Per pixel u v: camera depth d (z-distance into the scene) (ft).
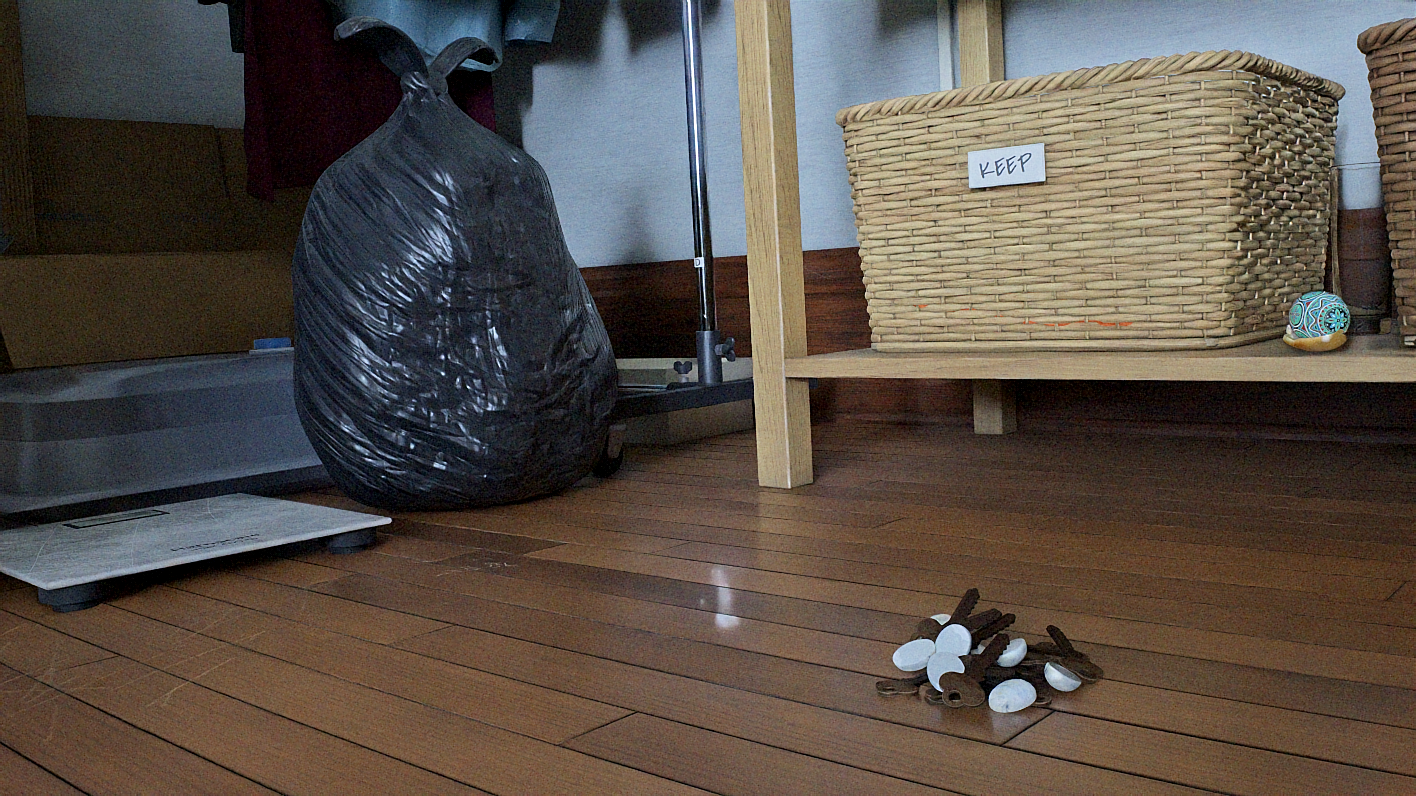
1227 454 4.591
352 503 4.563
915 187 4.110
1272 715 1.926
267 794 1.830
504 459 4.082
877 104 4.121
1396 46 3.103
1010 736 1.911
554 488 4.378
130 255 5.546
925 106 4.015
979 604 2.695
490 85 7.288
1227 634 2.366
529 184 4.252
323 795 1.818
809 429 4.436
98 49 7.548
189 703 2.283
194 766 1.958
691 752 1.921
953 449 5.142
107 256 5.469
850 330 6.266
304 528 3.558
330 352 3.986
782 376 4.327
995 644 2.121
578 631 2.654
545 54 7.637
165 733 2.122
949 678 2.084
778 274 4.295
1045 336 3.904
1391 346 3.375
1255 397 4.982
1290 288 3.999
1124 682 2.134
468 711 2.169
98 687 2.408
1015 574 2.946
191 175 7.819
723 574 3.116
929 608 2.687
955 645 2.236
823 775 1.802
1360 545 3.024
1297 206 3.982
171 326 5.475
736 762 1.870
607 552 3.457
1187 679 2.124
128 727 2.160
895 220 4.182
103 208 7.365
